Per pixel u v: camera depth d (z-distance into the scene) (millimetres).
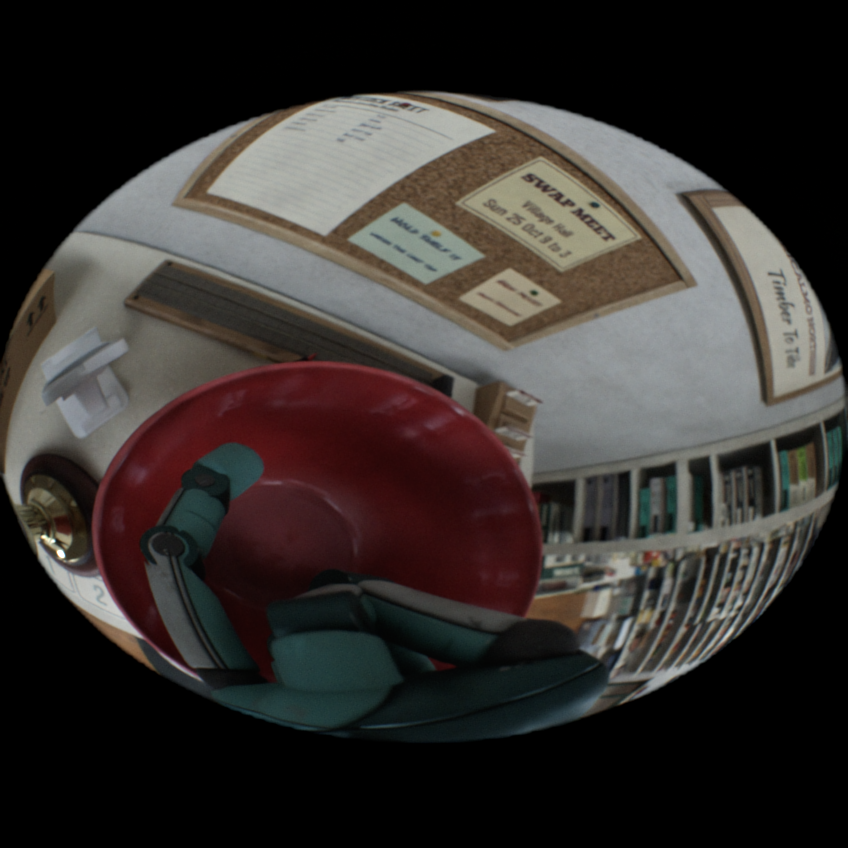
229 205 233
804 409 429
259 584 246
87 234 169
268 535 271
